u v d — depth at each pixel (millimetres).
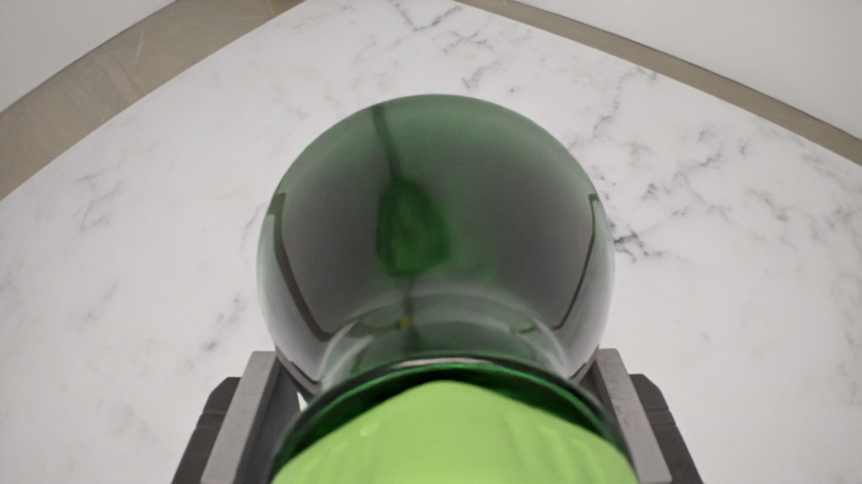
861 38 419
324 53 636
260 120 565
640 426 92
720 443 318
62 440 355
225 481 82
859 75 440
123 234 482
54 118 632
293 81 605
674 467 88
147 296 433
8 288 455
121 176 535
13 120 650
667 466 88
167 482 334
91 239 482
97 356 400
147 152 555
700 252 410
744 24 497
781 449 309
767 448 311
